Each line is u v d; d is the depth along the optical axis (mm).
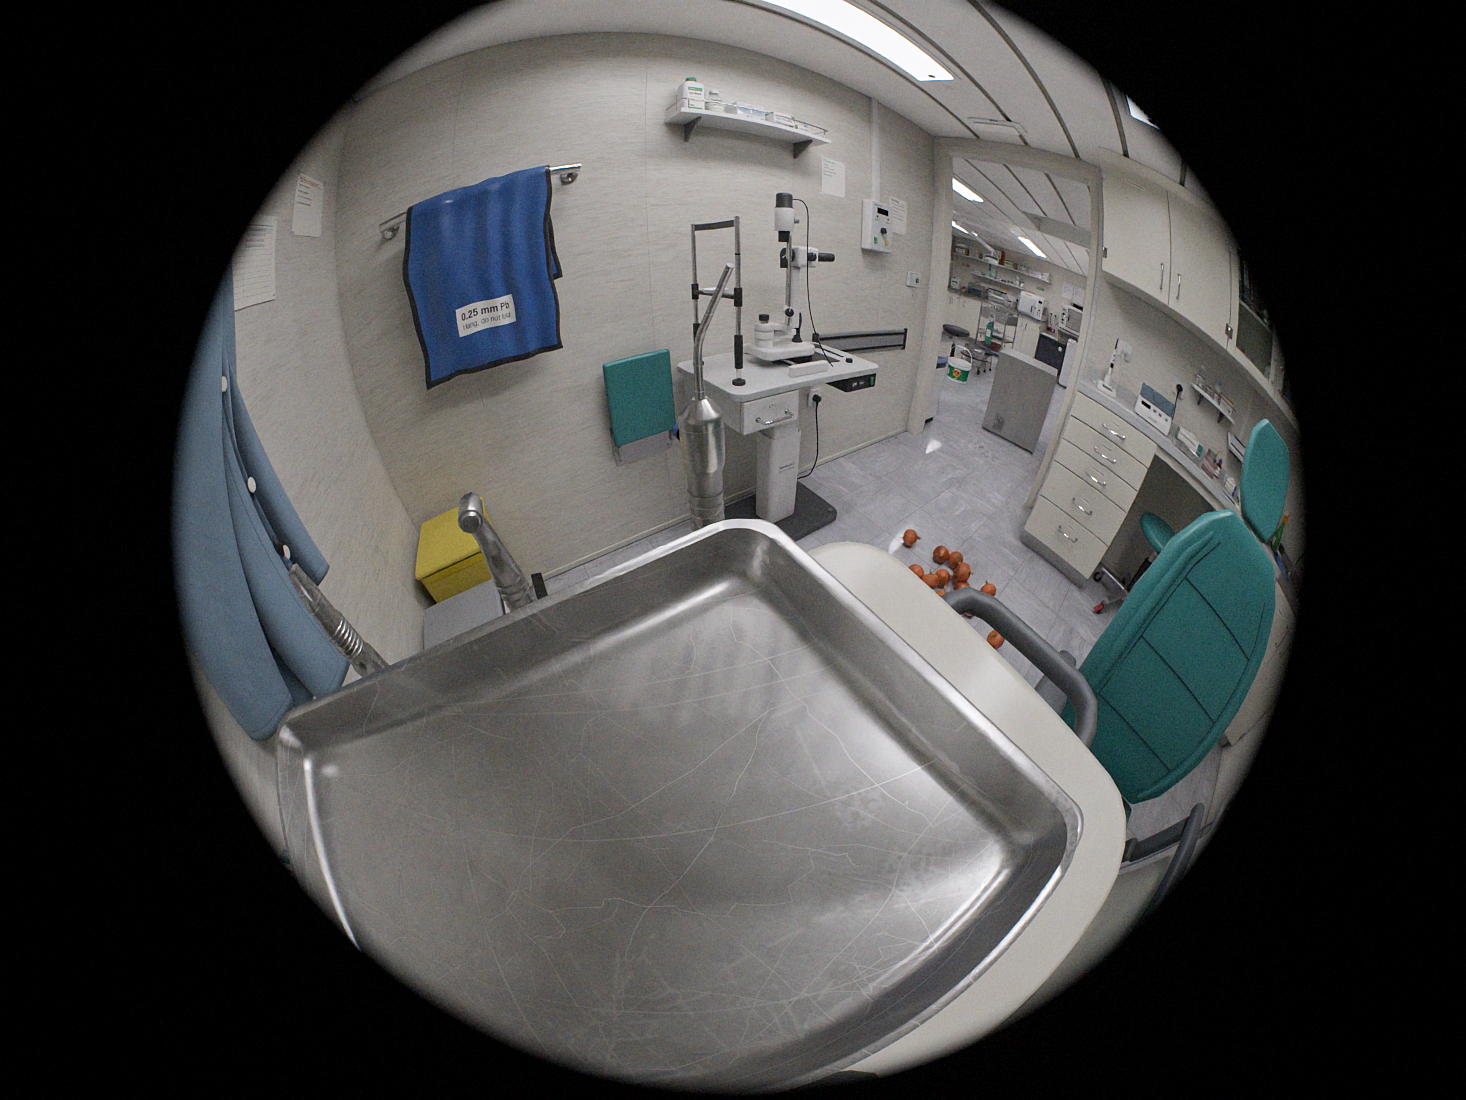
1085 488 1132
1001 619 199
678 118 676
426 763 82
